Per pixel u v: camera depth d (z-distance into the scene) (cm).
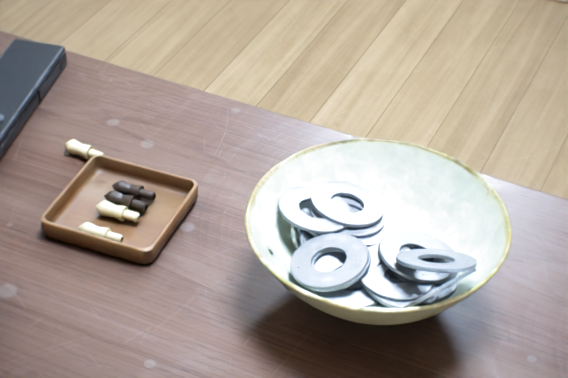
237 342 81.0
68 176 94.1
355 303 78.6
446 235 85.8
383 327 82.7
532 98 159.1
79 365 78.7
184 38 167.0
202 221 90.6
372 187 88.4
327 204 84.5
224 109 102.1
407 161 88.0
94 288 84.4
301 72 161.6
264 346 80.8
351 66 163.2
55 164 95.2
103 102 102.1
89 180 93.2
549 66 165.4
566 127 154.2
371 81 160.6
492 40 170.1
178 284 85.1
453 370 79.8
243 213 91.5
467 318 83.7
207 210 91.6
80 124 99.5
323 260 81.2
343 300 78.7
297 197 84.9
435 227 86.6
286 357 80.1
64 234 87.3
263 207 83.6
